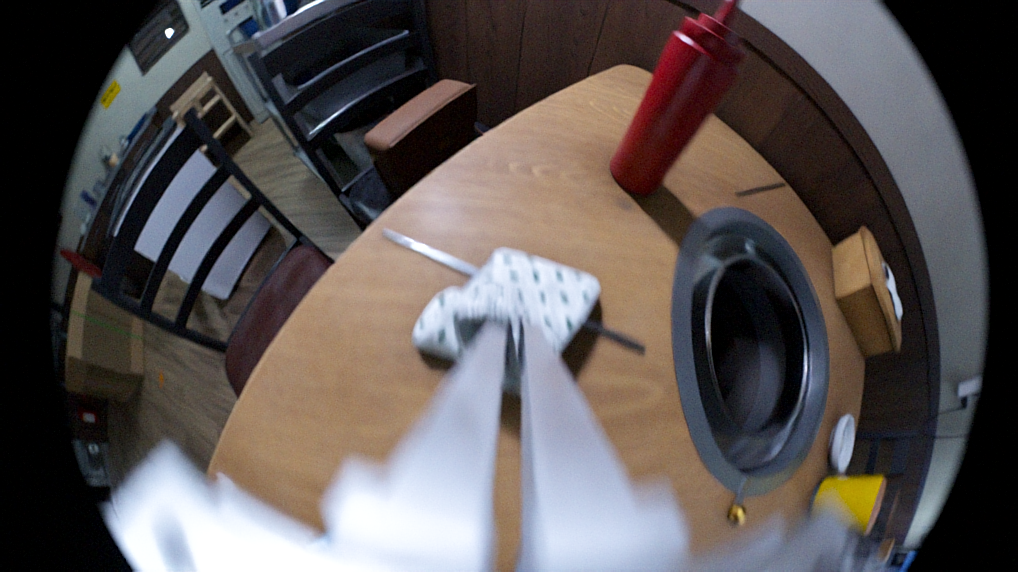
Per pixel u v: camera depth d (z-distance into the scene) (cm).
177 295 75.5
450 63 62.6
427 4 43.1
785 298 25.7
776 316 28.7
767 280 27.1
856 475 43.2
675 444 16.9
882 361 25.3
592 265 20.6
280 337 16.4
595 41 37.2
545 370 7.8
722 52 8.3
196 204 23.5
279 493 12.3
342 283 18.3
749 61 21.2
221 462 11.5
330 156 87.6
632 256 21.3
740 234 27.6
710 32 7.6
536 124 25.4
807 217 29.4
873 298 16.8
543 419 5.5
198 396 64.0
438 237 20.2
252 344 39.0
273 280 43.7
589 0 28.9
